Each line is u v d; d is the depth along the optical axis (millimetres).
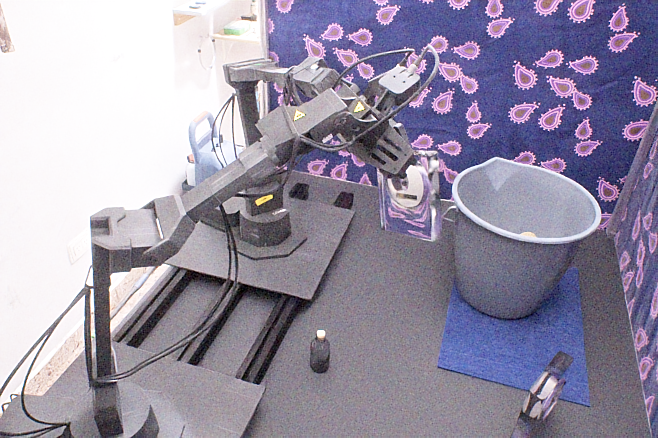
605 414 1044
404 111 1556
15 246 1844
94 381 782
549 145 1474
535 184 1290
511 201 1330
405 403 1056
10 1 1638
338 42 1509
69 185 2049
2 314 1843
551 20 1310
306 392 1072
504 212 1346
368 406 1049
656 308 1115
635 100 1344
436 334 1208
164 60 2511
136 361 1067
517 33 1350
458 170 1600
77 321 2249
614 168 1450
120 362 1064
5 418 894
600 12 1267
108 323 753
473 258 1169
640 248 1288
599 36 1295
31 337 2001
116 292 2464
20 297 1910
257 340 1128
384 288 1329
